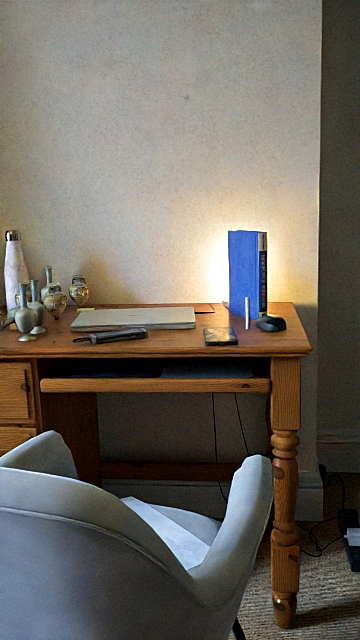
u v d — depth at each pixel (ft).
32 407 4.737
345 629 4.962
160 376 4.760
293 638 4.881
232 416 6.550
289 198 6.021
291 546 4.800
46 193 6.276
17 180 6.282
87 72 5.986
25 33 5.975
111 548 2.019
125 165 6.130
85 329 5.030
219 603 2.443
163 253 6.271
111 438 6.758
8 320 5.267
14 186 6.298
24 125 6.159
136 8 5.816
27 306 4.806
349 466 7.717
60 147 6.164
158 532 3.585
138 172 6.130
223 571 2.623
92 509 1.960
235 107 5.901
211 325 5.144
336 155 7.039
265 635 4.925
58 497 1.957
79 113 6.075
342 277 7.315
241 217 6.110
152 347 4.467
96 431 6.519
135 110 6.010
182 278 6.302
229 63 5.826
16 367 4.683
